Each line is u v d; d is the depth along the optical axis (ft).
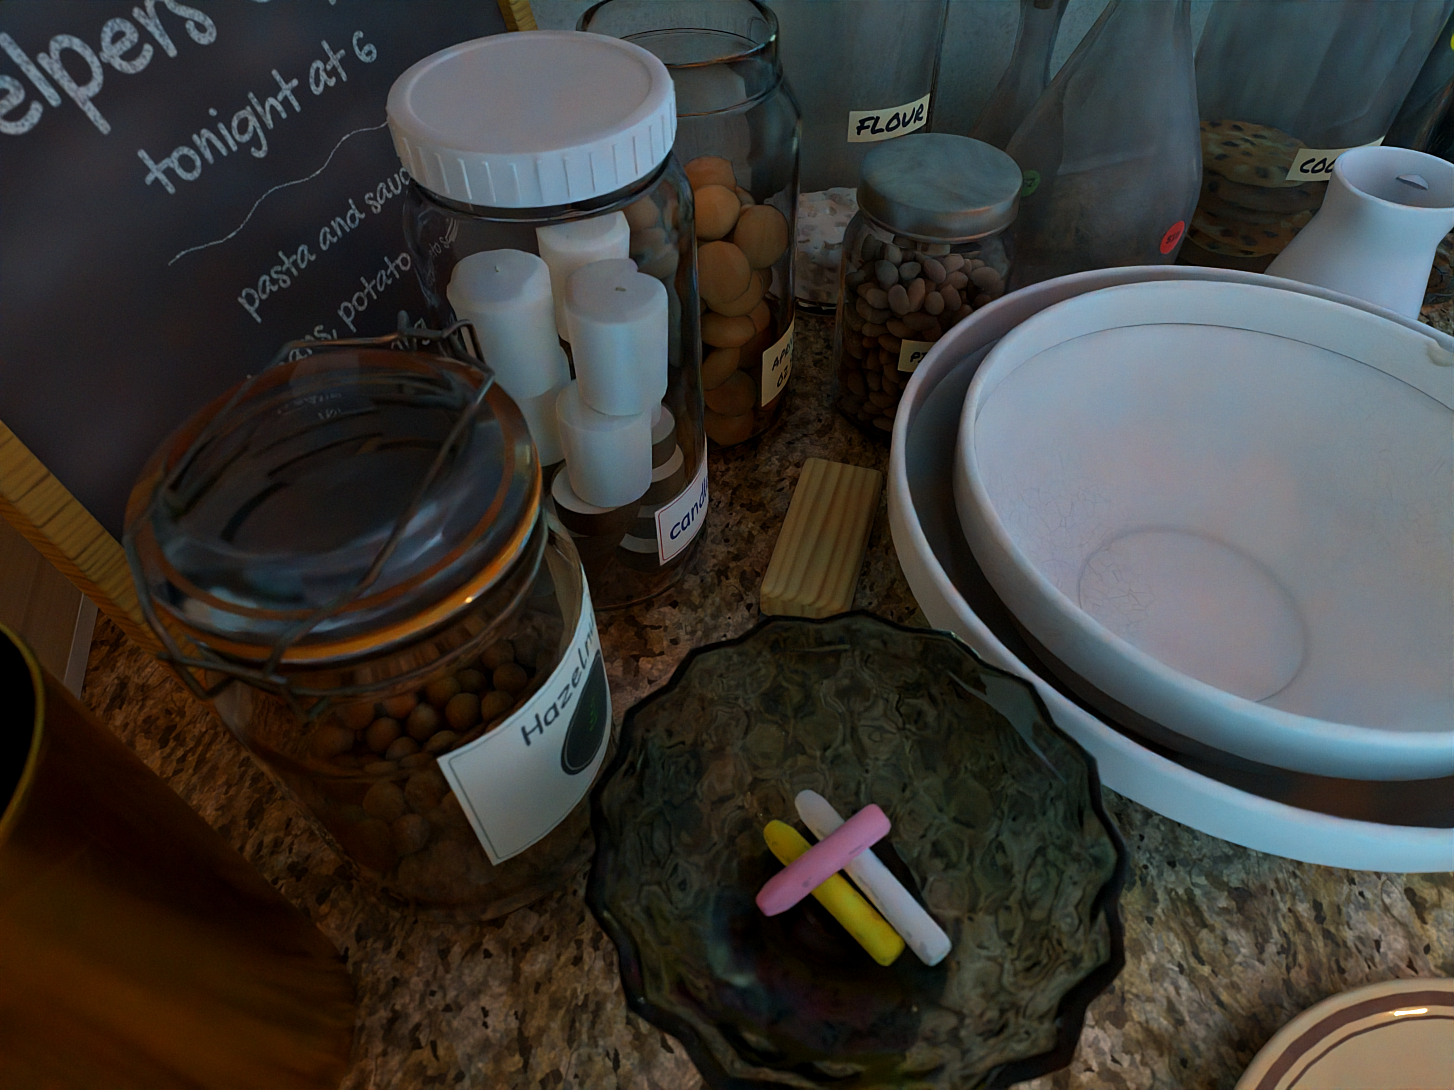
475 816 0.898
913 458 1.275
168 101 1.098
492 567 0.733
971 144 1.451
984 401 1.271
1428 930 1.114
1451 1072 0.968
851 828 0.871
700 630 1.404
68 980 0.610
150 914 0.677
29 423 1.010
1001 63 2.049
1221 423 1.443
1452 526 1.255
